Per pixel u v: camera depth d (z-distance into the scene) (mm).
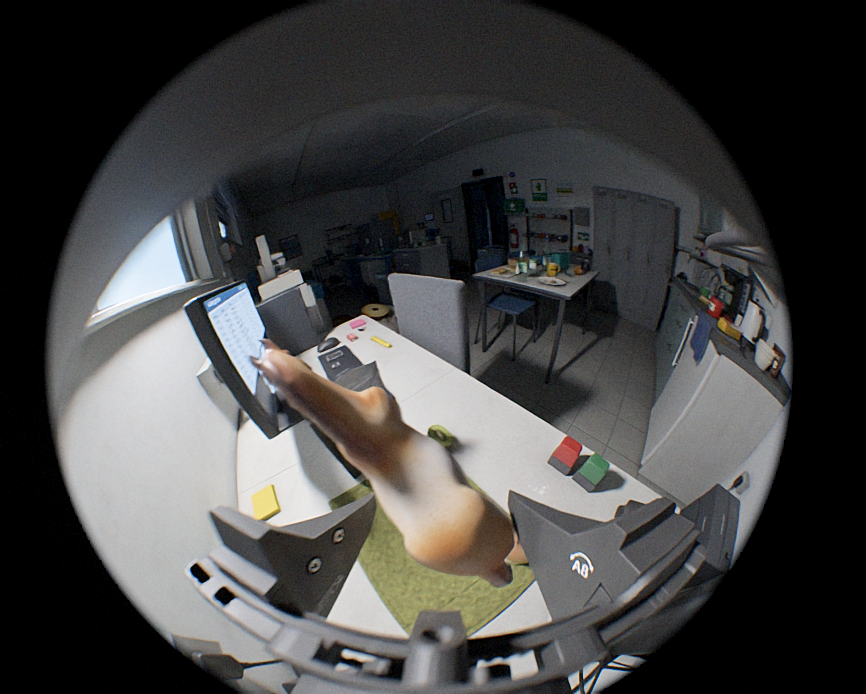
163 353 265
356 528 76
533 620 116
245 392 303
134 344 157
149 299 202
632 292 1796
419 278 670
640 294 1697
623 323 1965
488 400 521
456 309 592
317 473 411
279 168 2082
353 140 2063
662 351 1055
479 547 68
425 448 103
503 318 2481
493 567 68
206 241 665
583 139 1292
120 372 106
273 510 316
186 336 399
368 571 232
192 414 326
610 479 265
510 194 2962
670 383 700
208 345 235
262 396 375
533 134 1825
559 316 1166
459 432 459
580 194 1977
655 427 710
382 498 95
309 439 498
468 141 2604
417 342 867
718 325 245
